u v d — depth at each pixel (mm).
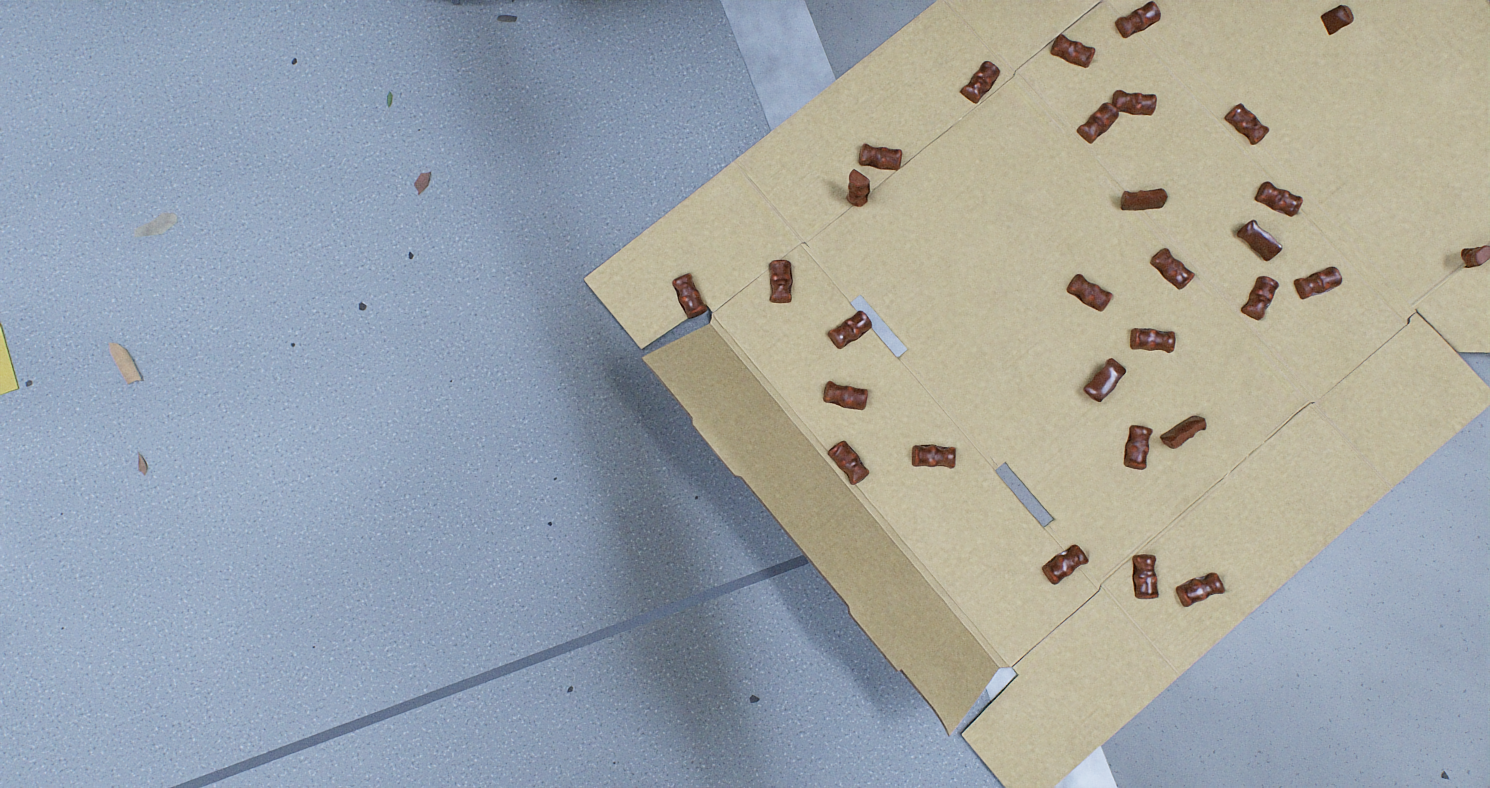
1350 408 678
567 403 681
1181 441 666
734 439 633
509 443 677
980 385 680
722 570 667
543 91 708
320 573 667
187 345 685
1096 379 672
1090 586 664
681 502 673
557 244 694
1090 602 662
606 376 683
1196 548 667
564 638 662
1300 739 654
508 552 668
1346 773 652
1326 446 675
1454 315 679
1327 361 682
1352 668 660
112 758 652
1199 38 703
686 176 700
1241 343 684
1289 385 680
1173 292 688
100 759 652
